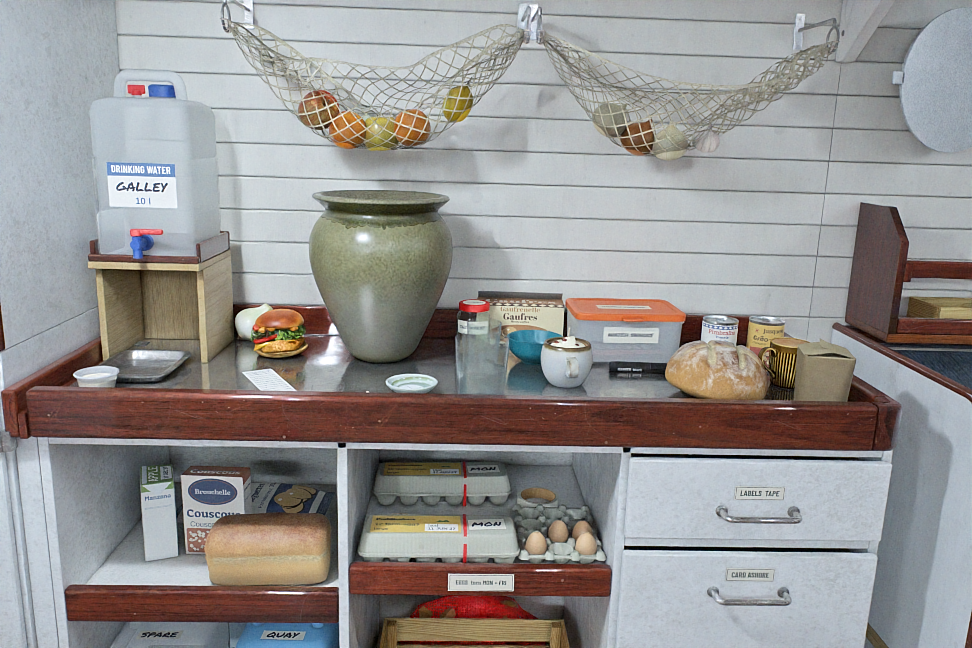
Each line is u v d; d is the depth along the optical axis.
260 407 1.335
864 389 1.473
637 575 1.439
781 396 1.541
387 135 1.610
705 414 1.363
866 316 1.829
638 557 1.430
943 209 1.882
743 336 1.922
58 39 1.483
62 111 1.504
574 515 1.693
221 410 1.334
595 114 1.625
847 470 1.405
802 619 1.470
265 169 1.810
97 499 1.559
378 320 1.587
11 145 1.336
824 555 1.446
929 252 1.905
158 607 1.442
